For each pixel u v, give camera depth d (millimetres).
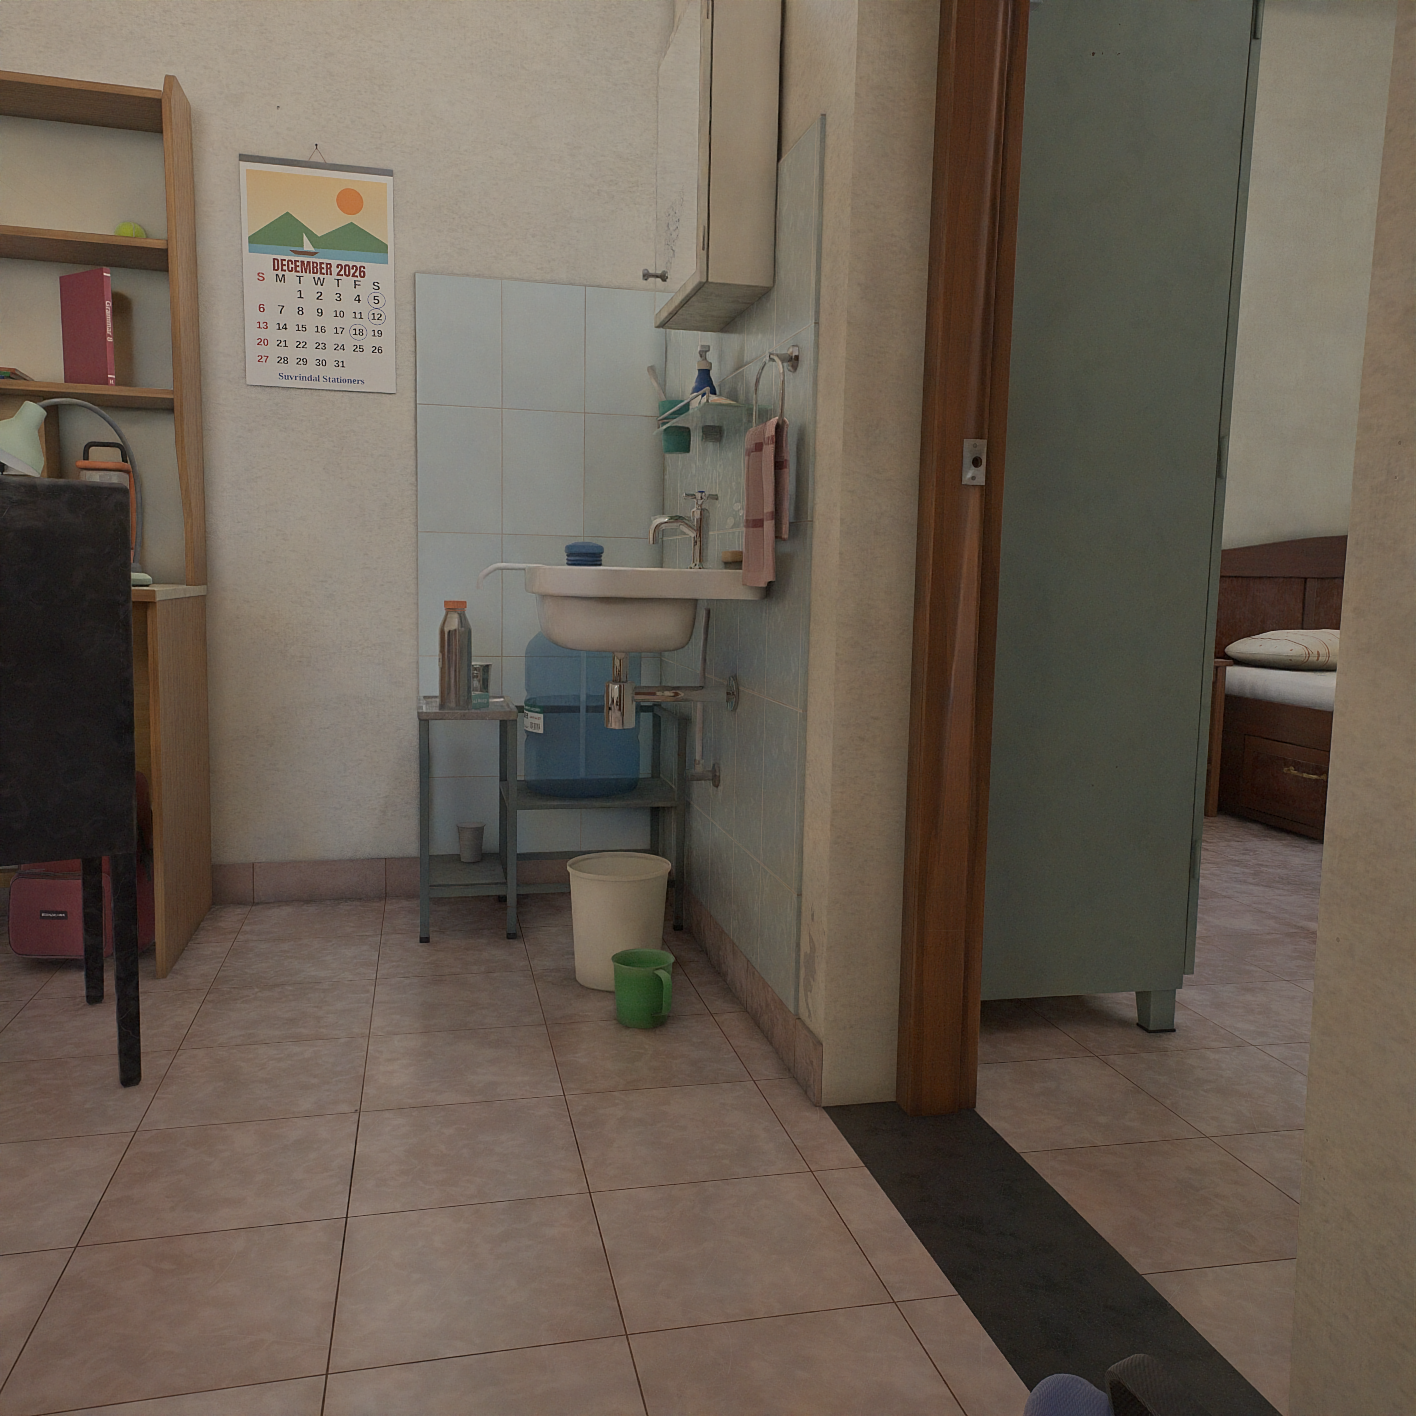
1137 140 2037
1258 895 3246
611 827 3146
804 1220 1562
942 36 1735
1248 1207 1628
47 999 2300
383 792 3014
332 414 2892
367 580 2951
